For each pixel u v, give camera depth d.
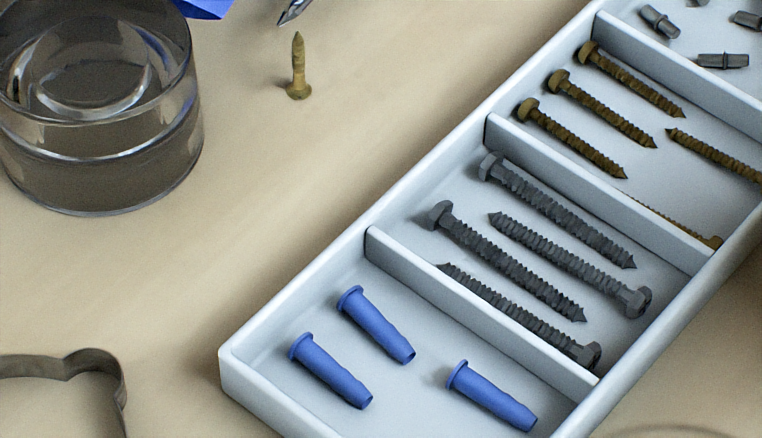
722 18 0.645
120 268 0.576
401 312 0.562
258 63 0.633
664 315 0.542
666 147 0.606
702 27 0.642
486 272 0.573
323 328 0.558
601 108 0.611
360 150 0.608
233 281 0.574
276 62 0.633
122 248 0.581
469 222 0.585
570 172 0.580
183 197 0.594
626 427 0.542
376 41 0.640
